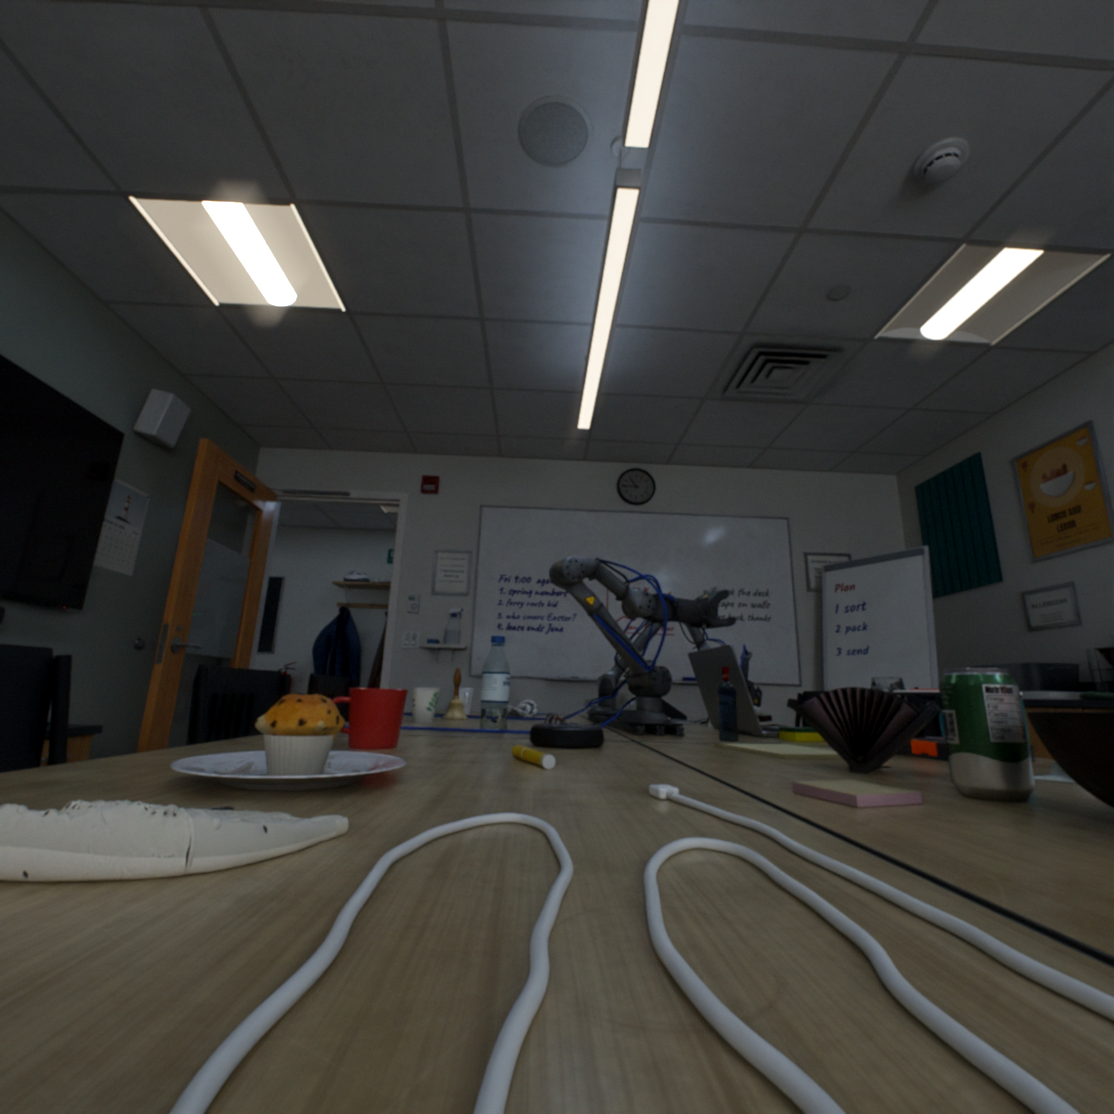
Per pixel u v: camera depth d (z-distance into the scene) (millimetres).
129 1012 147
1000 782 517
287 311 2580
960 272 2296
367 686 5582
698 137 1720
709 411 3373
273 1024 142
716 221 2024
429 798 460
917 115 1629
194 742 1295
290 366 3029
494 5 1399
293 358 2954
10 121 1718
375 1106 117
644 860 303
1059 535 2842
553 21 1429
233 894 234
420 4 1401
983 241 2065
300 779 445
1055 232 2014
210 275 2401
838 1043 144
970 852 336
